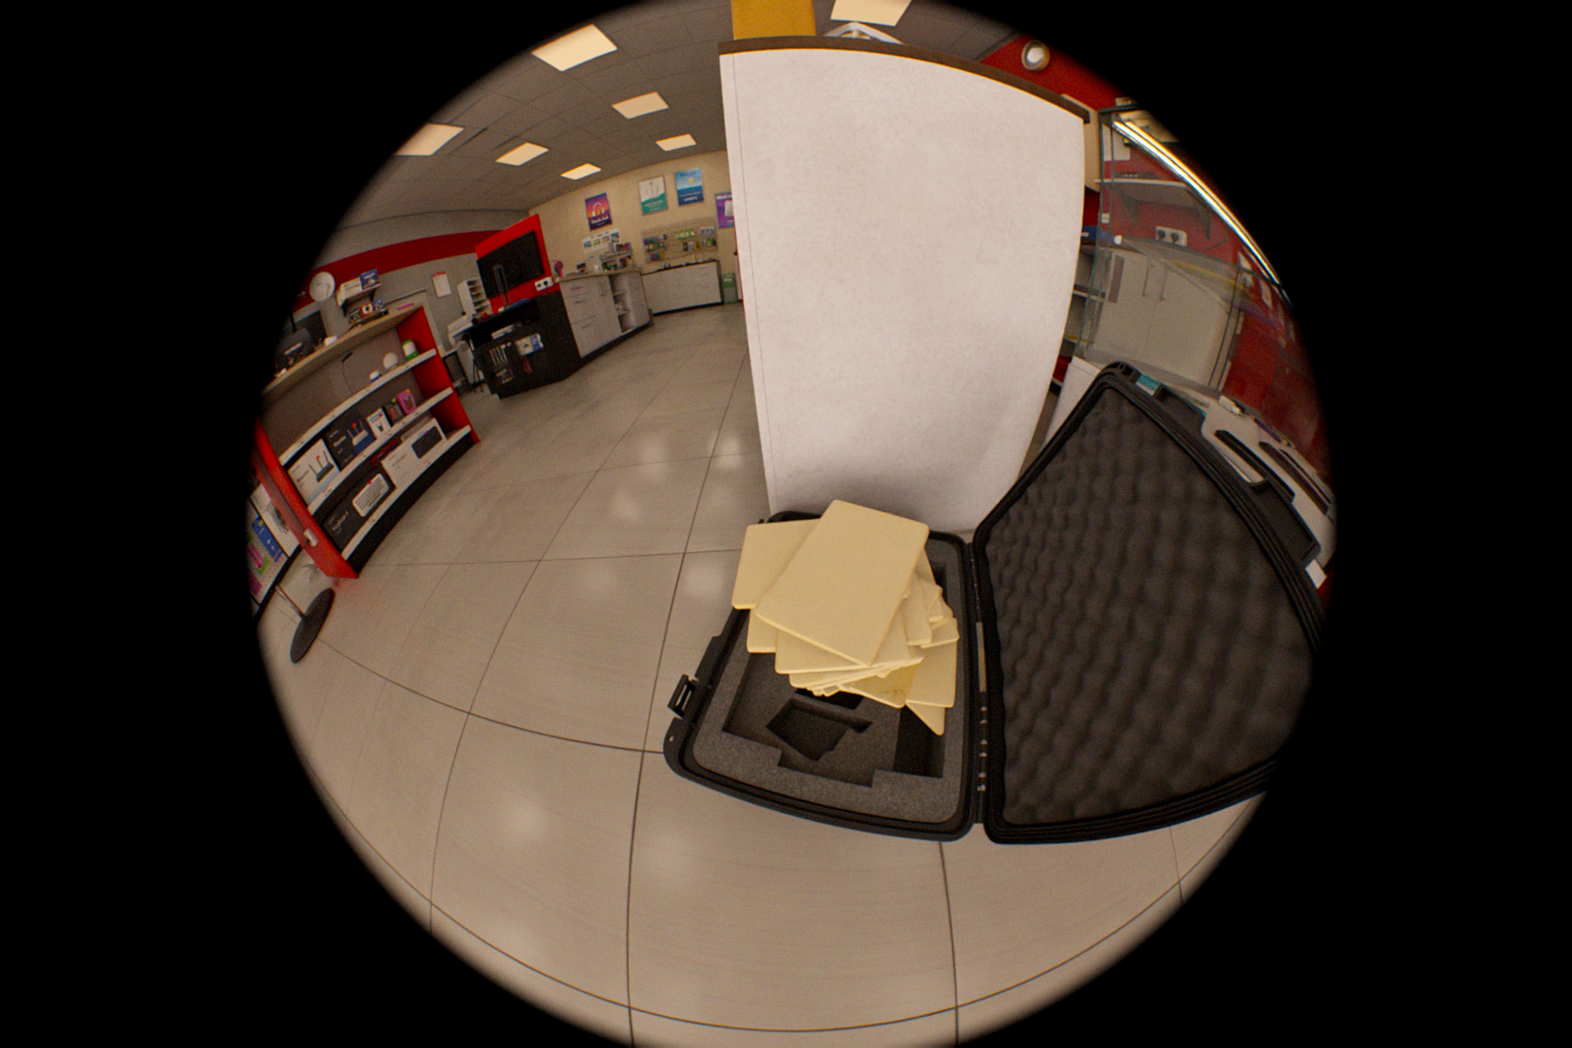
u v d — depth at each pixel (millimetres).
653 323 4354
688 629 623
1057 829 169
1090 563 294
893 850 324
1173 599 172
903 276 405
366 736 322
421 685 475
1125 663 199
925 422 577
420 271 2149
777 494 683
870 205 335
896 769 388
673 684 537
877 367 507
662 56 1022
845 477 659
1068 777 198
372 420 822
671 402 1568
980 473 658
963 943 195
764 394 535
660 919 248
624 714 493
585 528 875
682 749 351
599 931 214
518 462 1275
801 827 362
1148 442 239
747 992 167
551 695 510
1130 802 123
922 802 289
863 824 274
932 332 463
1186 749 105
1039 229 324
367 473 865
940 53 139
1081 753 198
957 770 309
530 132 1488
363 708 373
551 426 1561
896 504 712
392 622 601
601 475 1089
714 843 345
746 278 407
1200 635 132
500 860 258
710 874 309
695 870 312
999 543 505
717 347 2482
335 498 733
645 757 439
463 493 1134
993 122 213
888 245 374
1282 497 73
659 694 523
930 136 251
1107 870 200
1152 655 177
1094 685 225
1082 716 222
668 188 4240
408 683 470
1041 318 428
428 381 1257
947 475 661
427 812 267
